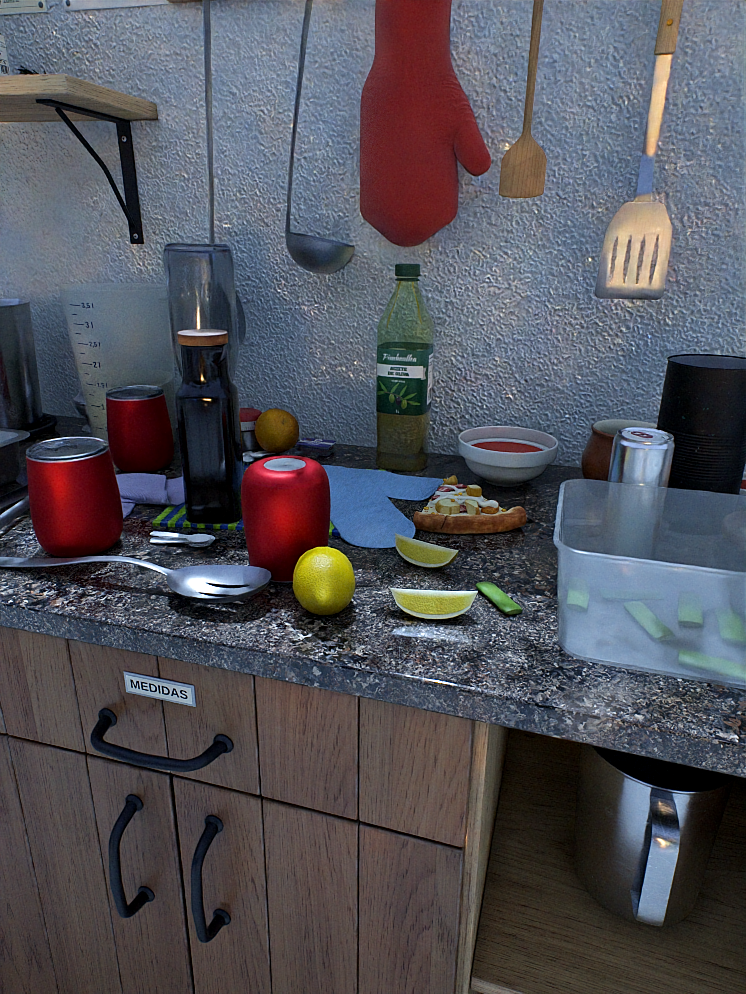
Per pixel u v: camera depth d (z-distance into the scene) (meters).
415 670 0.546
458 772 0.575
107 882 0.770
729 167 0.862
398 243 0.963
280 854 0.673
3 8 1.060
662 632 0.585
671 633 0.585
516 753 0.996
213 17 0.978
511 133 0.917
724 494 0.772
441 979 0.665
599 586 0.682
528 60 0.884
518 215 0.948
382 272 1.029
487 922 0.755
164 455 0.987
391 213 0.928
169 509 0.849
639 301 0.941
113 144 1.084
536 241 0.953
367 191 0.934
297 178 1.018
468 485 0.889
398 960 0.674
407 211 0.919
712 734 0.482
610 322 0.960
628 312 0.949
